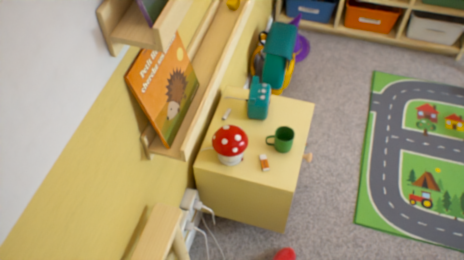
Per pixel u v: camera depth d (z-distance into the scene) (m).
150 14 0.643
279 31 1.903
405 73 2.139
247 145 1.253
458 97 2.028
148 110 0.828
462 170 1.783
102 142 0.736
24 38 0.488
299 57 2.216
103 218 0.812
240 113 1.444
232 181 1.320
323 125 1.951
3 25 0.452
